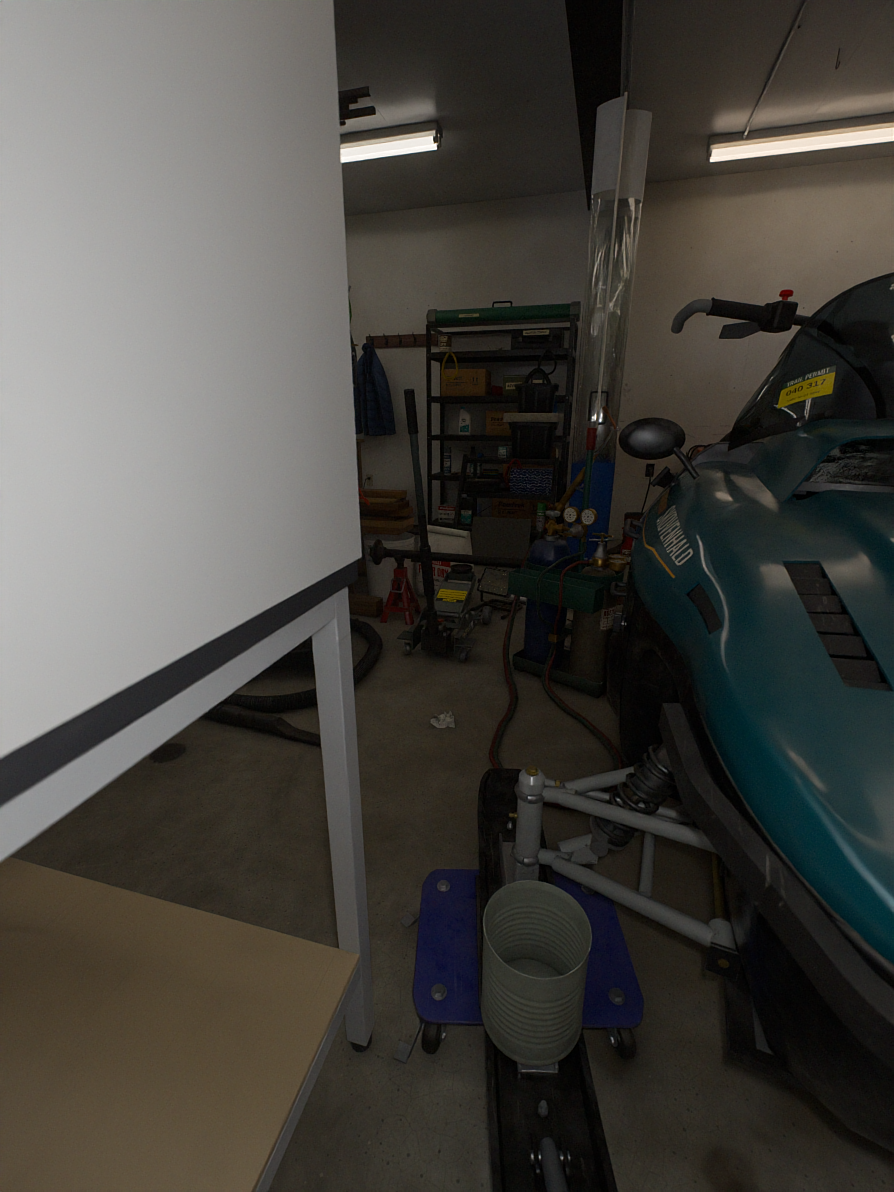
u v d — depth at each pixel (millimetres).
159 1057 658
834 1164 736
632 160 2721
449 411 4822
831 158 3533
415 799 1447
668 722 606
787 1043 511
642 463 4499
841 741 453
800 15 2278
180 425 341
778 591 642
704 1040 884
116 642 309
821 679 514
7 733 254
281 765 1587
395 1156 742
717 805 486
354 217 4545
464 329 4571
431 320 4313
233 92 361
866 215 3622
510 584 2011
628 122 2676
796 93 2844
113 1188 545
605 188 2684
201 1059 656
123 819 1368
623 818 746
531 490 3871
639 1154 745
